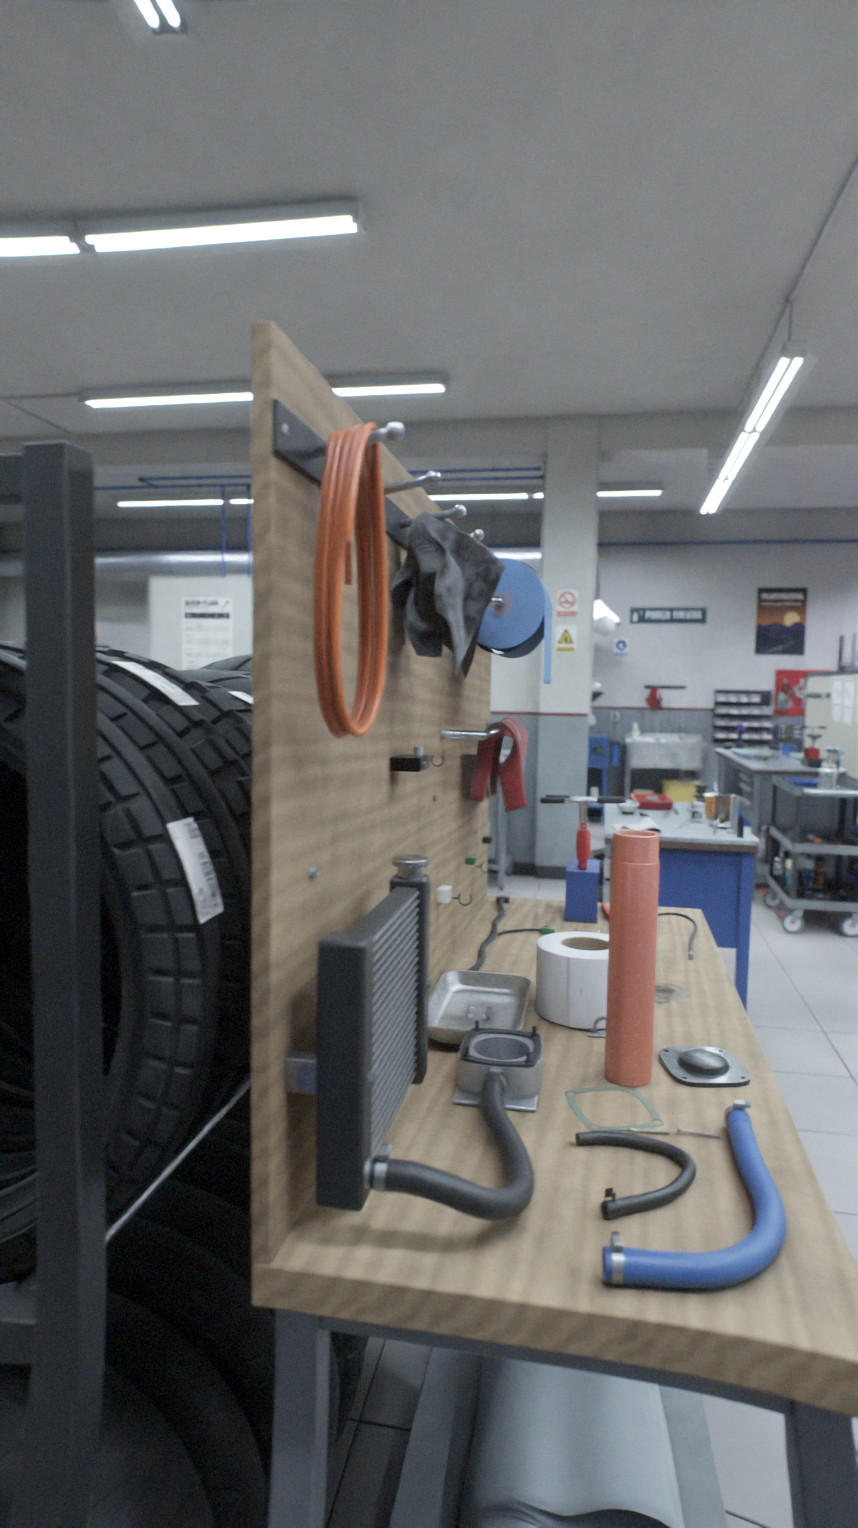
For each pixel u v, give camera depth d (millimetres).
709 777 9454
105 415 6380
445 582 1038
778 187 3376
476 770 1674
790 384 4566
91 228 3708
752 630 9261
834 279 4091
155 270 4121
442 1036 1197
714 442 6041
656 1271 726
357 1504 1522
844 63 2833
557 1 2558
